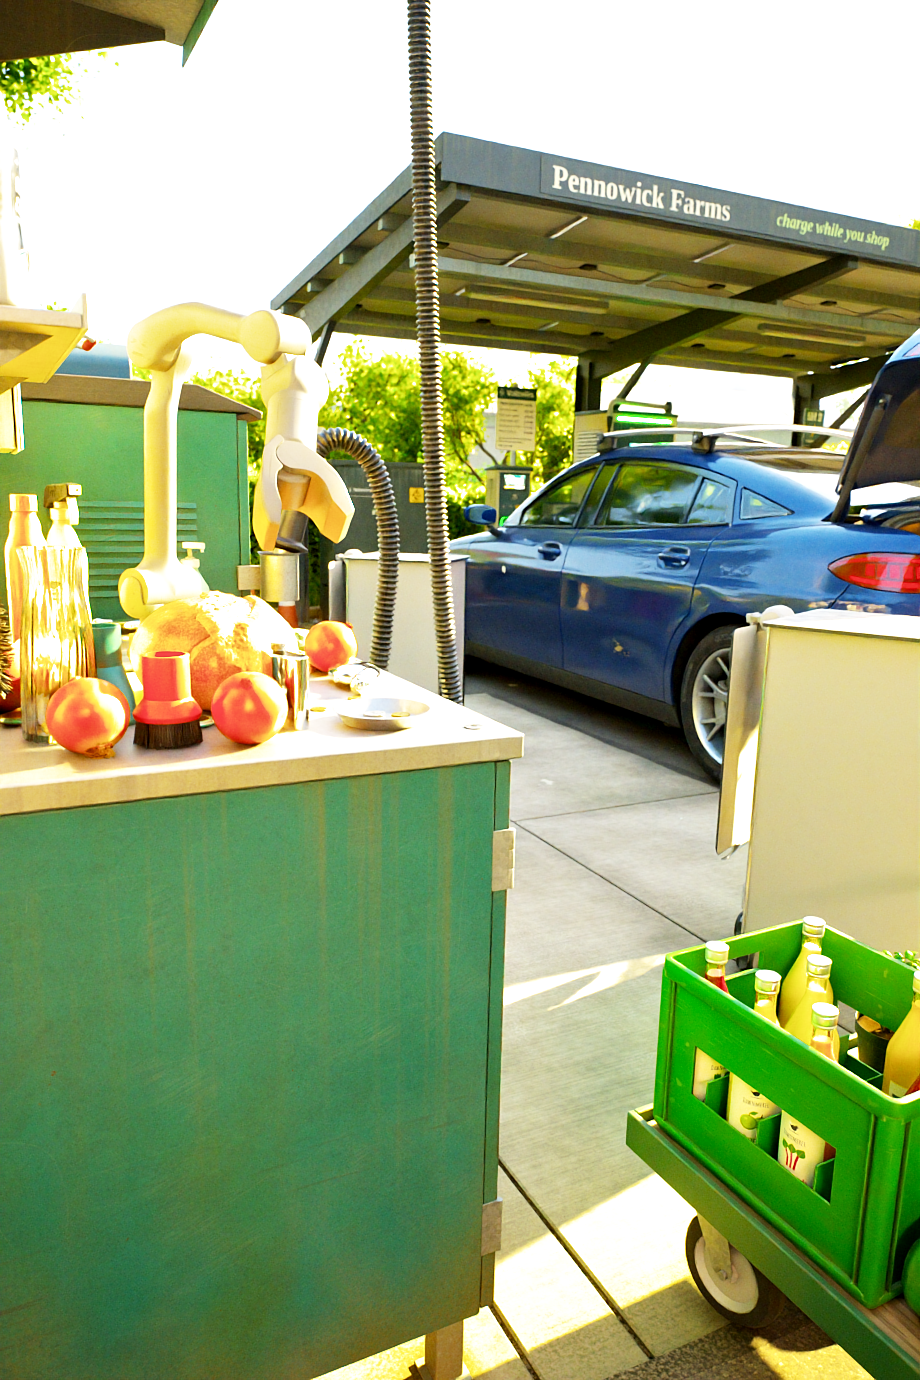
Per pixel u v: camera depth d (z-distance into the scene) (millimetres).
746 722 2538
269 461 1201
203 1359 1116
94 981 975
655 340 8579
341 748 1055
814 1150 1214
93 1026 984
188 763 983
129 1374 1077
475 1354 1351
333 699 1302
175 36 1787
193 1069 1041
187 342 1435
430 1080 1183
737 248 6979
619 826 3541
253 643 1188
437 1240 1236
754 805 2394
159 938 997
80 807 938
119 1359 1068
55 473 1888
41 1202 994
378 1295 1210
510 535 5585
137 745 1046
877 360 9986
